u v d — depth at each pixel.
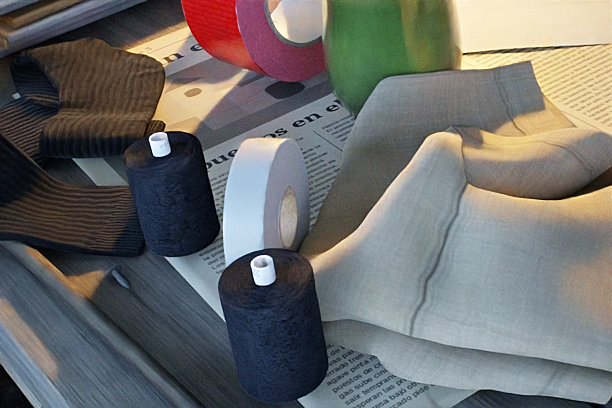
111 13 0.814
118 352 0.483
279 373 0.431
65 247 0.559
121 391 0.473
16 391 1.603
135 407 0.464
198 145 0.520
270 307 0.412
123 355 0.479
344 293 0.451
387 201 0.463
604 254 0.456
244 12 0.621
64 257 0.564
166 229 0.524
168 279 0.535
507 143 0.542
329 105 0.654
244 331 0.421
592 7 0.701
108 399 0.470
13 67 0.739
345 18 0.585
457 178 0.475
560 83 0.634
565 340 0.423
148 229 0.530
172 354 0.488
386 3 0.569
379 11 0.573
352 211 0.529
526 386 0.427
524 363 0.433
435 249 0.456
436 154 0.476
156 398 0.466
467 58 0.677
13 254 0.563
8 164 0.594
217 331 0.497
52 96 0.700
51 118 0.657
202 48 0.745
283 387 0.435
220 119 0.660
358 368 0.463
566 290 0.437
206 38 0.655
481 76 0.618
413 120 0.597
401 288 0.446
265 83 0.690
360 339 0.459
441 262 0.453
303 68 0.676
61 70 0.715
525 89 0.618
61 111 0.680
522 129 0.595
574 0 0.713
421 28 0.582
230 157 0.621
